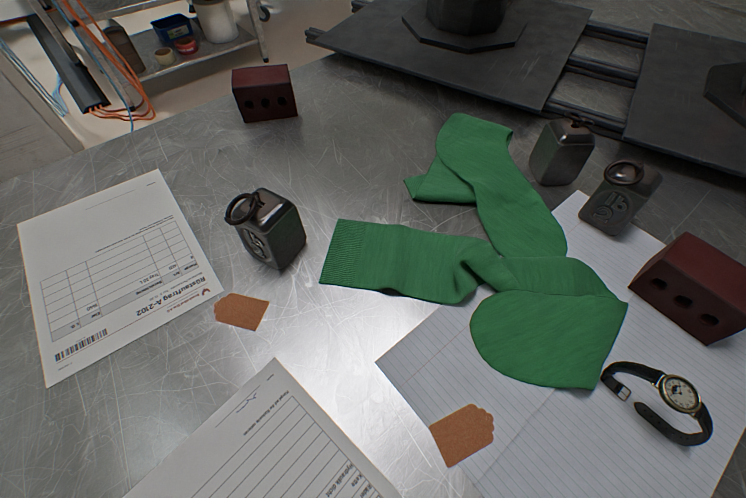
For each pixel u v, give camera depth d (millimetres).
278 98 475
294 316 316
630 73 534
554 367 287
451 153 442
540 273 335
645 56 554
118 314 313
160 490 239
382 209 392
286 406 271
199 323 310
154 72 1862
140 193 400
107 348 295
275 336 304
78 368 285
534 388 282
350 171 428
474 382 284
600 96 533
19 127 1482
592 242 369
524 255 355
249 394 276
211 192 404
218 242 362
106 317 312
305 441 257
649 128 444
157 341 300
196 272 340
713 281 283
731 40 591
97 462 248
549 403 275
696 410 229
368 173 426
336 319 314
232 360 292
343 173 425
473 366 291
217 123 480
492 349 298
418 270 343
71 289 327
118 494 238
